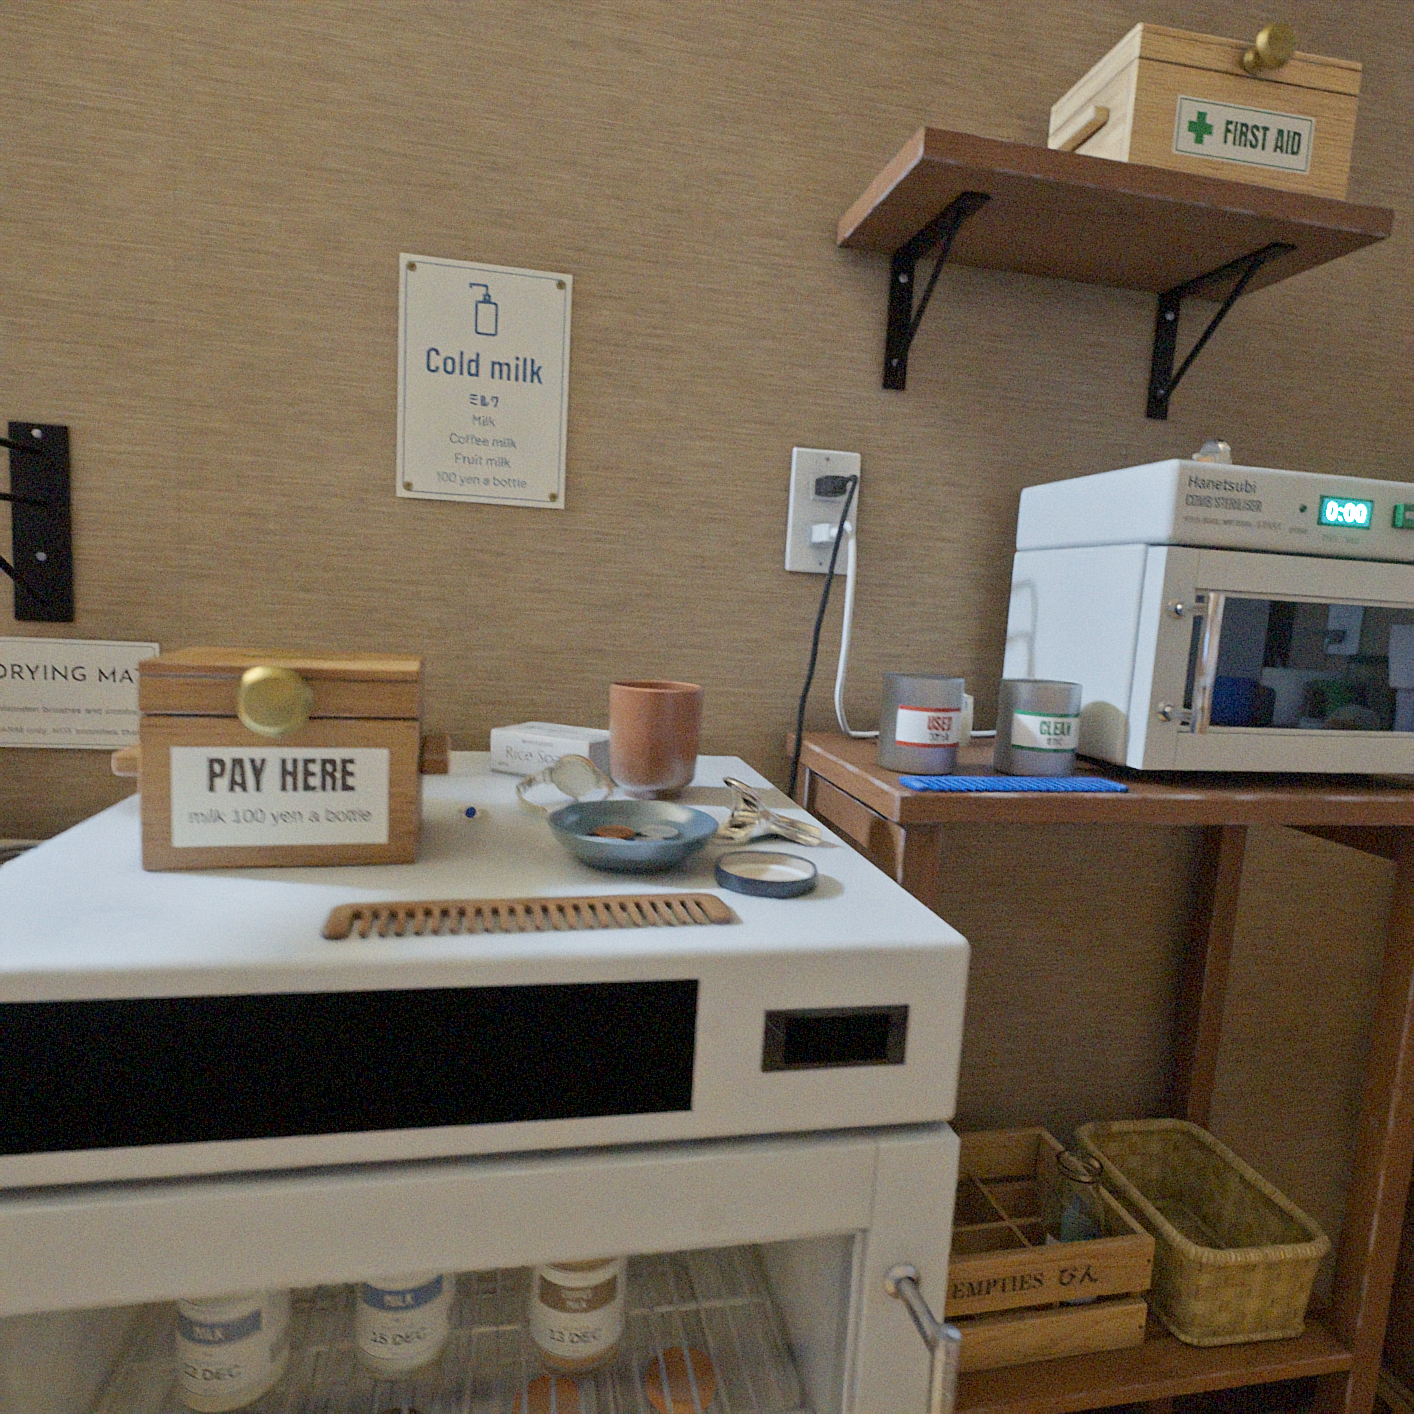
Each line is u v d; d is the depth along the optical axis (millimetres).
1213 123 748
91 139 737
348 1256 373
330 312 789
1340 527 720
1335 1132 1145
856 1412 435
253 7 748
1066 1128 1059
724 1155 404
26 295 742
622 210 828
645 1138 399
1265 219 759
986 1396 755
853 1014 410
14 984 338
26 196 733
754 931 413
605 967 384
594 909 427
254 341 780
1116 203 745
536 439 837
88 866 450
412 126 784
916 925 433
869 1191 421
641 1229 399
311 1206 368
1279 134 759
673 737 647
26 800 790
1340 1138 1148
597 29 804
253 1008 356
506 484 837
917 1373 439
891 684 719
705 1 819
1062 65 895
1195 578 700
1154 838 1033
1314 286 984
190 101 748
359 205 783
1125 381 952
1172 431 971
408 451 816
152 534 783
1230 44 743
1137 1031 1062
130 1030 348
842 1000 409
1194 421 975
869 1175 419
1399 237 997
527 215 812
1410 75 974
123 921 383
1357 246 801
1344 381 1007
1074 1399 761
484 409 824
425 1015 370
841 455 892
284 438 795
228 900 414
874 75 859
